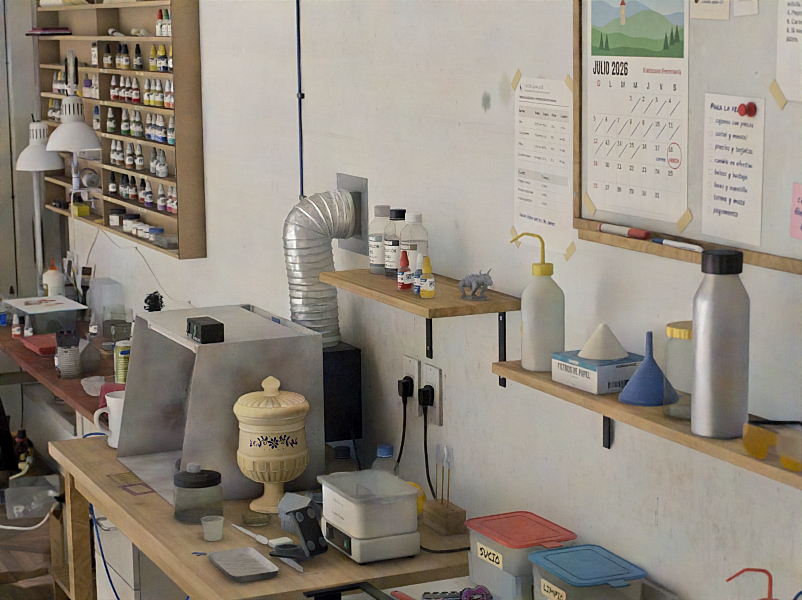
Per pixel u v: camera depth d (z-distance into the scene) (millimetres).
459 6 3348
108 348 5319
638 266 2837
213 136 4752
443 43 3424
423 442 3655
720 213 2593
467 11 3319
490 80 3256
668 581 2826
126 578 4431
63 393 4720
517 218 3199
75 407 4607
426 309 3113
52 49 6221
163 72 4926
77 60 5438
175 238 5127
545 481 3181
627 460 2914
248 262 4570
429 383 3586
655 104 2729
